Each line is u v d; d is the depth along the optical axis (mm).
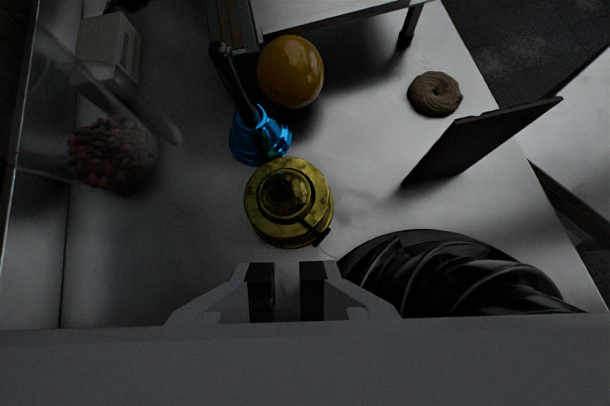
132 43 356
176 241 284
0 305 226
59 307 274
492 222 257
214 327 52
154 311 265
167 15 391
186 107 337
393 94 311
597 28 1275
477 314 159
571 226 1025
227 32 287
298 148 303
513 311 153
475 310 162
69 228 303
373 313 66
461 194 268
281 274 263
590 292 231
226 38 285
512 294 166
